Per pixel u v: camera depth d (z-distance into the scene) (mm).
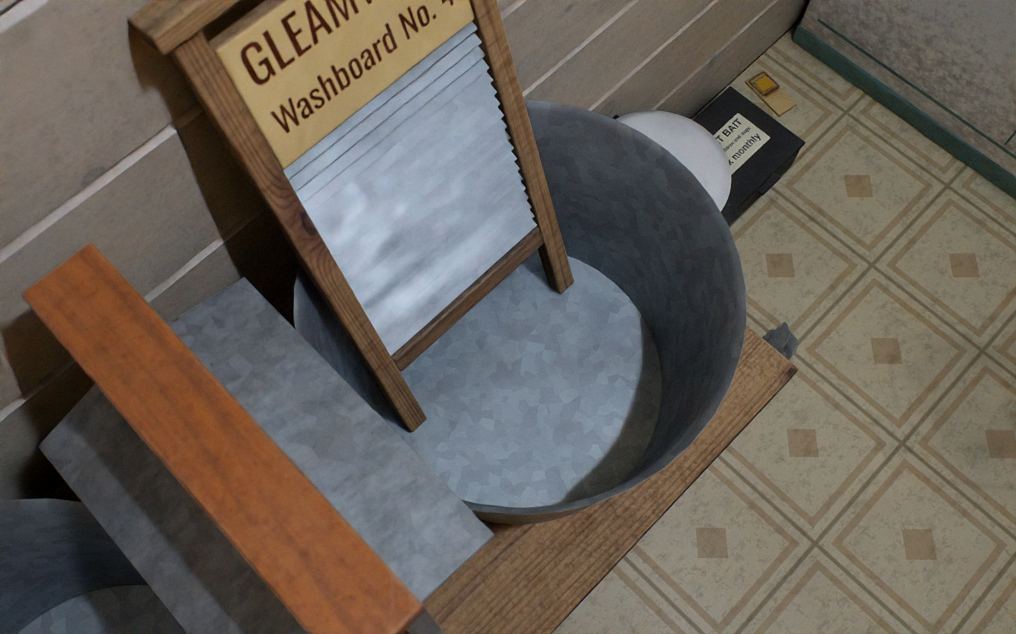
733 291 901
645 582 1483
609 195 1053
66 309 658
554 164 1047
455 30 830
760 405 1107
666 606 1468
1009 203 1737
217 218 901
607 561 1040
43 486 999
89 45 652
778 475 1546
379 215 888
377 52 785
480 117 913
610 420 1099
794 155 1724
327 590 579
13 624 1002
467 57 868
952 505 1521
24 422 896
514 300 1162
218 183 865
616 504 1064
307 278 914
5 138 653
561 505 815
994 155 1706
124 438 756
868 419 1580
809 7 1799
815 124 1814
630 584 1482
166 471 742
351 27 755
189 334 787
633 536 1050
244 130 732
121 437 757
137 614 1023
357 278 910
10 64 616
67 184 726
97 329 651
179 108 760
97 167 738
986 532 1503
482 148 945
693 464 1081
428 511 737
